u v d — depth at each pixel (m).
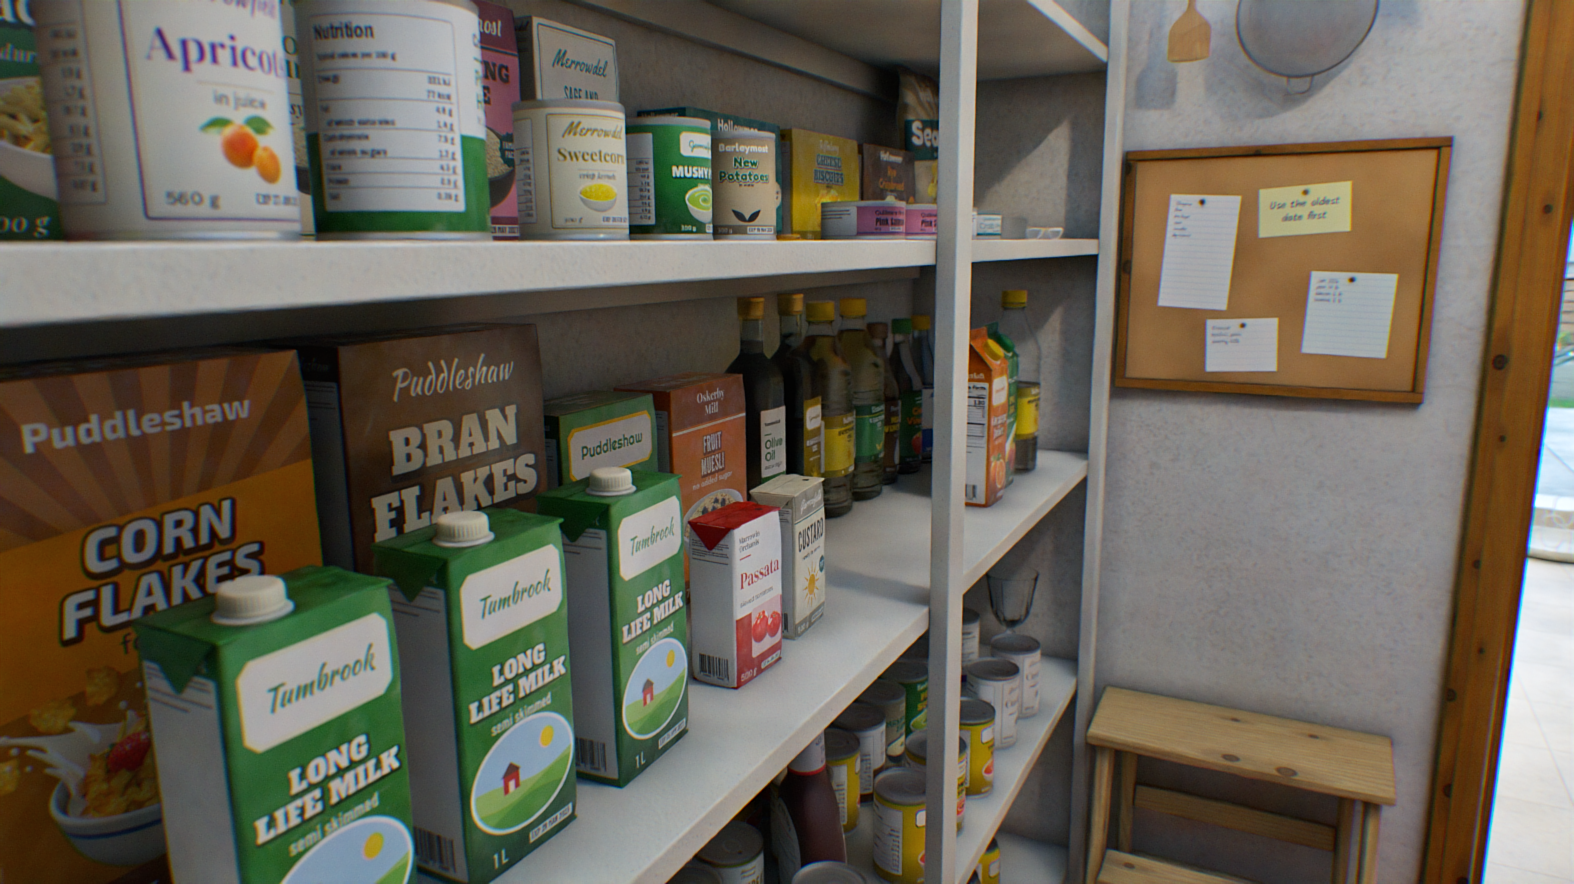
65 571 0.494
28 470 0.476
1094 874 1.638
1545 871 2.000
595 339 1.027
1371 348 1.484
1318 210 1.484
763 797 1.289
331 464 0.637
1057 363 1.710
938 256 0.926
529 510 0.790
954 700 1.025
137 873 0.538
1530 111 1.347
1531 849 2.072
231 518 0.568
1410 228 1.437
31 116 0.482
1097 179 1.630
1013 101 1.669
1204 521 1.646
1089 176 1.635
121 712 0.523
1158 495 1.672
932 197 1.552
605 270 0.505
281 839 0.445
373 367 0.642
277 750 0.439
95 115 0.372
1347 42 1.444
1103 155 1.552
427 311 0.805
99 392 0.501
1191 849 1.750
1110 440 1.692
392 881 0.503
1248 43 1.500
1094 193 1.636
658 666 0.694
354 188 0.477
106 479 0.507
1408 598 1.530
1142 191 1.590
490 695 0.554
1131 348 1.639
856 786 1.260
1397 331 1.466
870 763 1.318
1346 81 1.452
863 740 1.309
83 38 0.367
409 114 0.475
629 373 1.083
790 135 1.139
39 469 0.480
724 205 0.780
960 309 0.940
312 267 0.359
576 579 0.649
